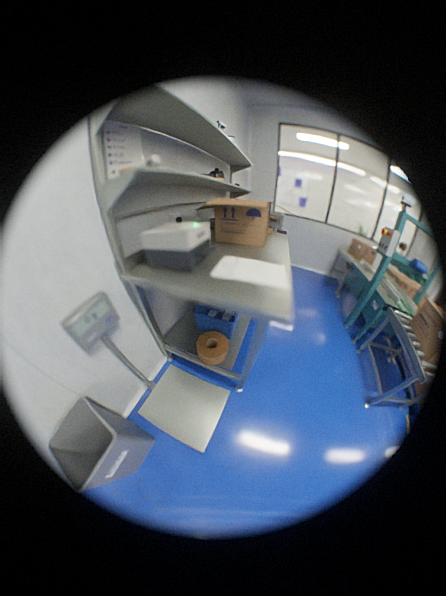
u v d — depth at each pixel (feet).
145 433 2.135
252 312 1.308
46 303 1.004
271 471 1.680
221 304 1.412
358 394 2.520
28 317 0.796
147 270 1.921
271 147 4.704
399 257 2.079
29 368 0.780
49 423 0.881
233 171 4.035
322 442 1.913
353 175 6.490
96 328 1.497
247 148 5.017
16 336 0.649
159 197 2.145
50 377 1.057
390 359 2.983
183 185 2.369
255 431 2.393
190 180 1.845
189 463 1.895
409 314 2.129
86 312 1.327
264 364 3.657
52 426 0.913
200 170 2.821
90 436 1.420
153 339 3.216
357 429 1.839
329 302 5.643
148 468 1.702
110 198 1.126
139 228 2.041
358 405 2.294
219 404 2.698
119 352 2.007
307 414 2.503
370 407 2.118
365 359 3.277
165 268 1.935
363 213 8.129
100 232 1.453
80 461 0.903
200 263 2.018
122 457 1.196
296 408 2.665
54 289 1.078
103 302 1.533
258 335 1.613
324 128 2.701
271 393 3.033
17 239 0.507
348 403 2.430
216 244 2.732
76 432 1.183
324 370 3.302
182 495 1.340
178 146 1.879
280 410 2.689
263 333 1.558
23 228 0.531
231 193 4.593
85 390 1.616
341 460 1.429
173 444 2.183
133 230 1.949
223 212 2.458
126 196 1.574
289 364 3.591
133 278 1.803
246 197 7.104
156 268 1.953
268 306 1.285
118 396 2.358
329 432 2.040
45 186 0.551
